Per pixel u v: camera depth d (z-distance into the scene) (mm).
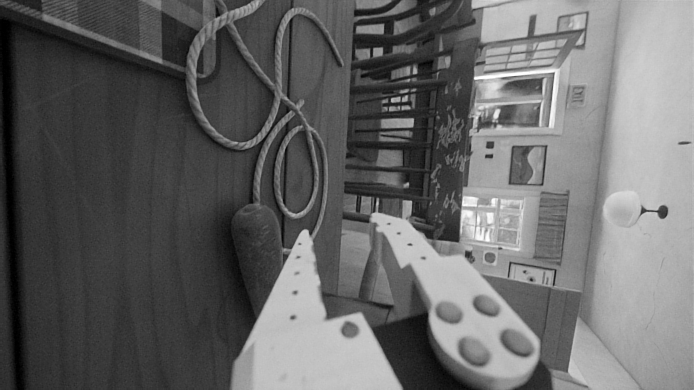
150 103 164
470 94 638
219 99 208
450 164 676
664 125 2459
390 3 690
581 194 3706
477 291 68
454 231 650
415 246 103
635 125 2900
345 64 400
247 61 225
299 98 303
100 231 146
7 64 113
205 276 210
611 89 3483
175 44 169
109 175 148
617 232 3057
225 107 214
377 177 2974
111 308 154
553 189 3841
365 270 973
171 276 185
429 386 55
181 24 172
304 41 302
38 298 127
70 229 135
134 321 166
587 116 3640
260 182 257
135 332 167
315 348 59
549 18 3768
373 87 680
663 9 2609
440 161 683
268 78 246
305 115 316
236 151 228
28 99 118
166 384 188
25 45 116
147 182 166
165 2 162
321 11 329
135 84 156
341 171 419
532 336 56
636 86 2944
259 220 209
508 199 4178
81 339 143
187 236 193
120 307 158
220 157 213
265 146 250
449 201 669
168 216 180
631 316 2675
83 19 129
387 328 67
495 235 4231
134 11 148
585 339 3208
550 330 2576
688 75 2228
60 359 136
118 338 159
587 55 3609
